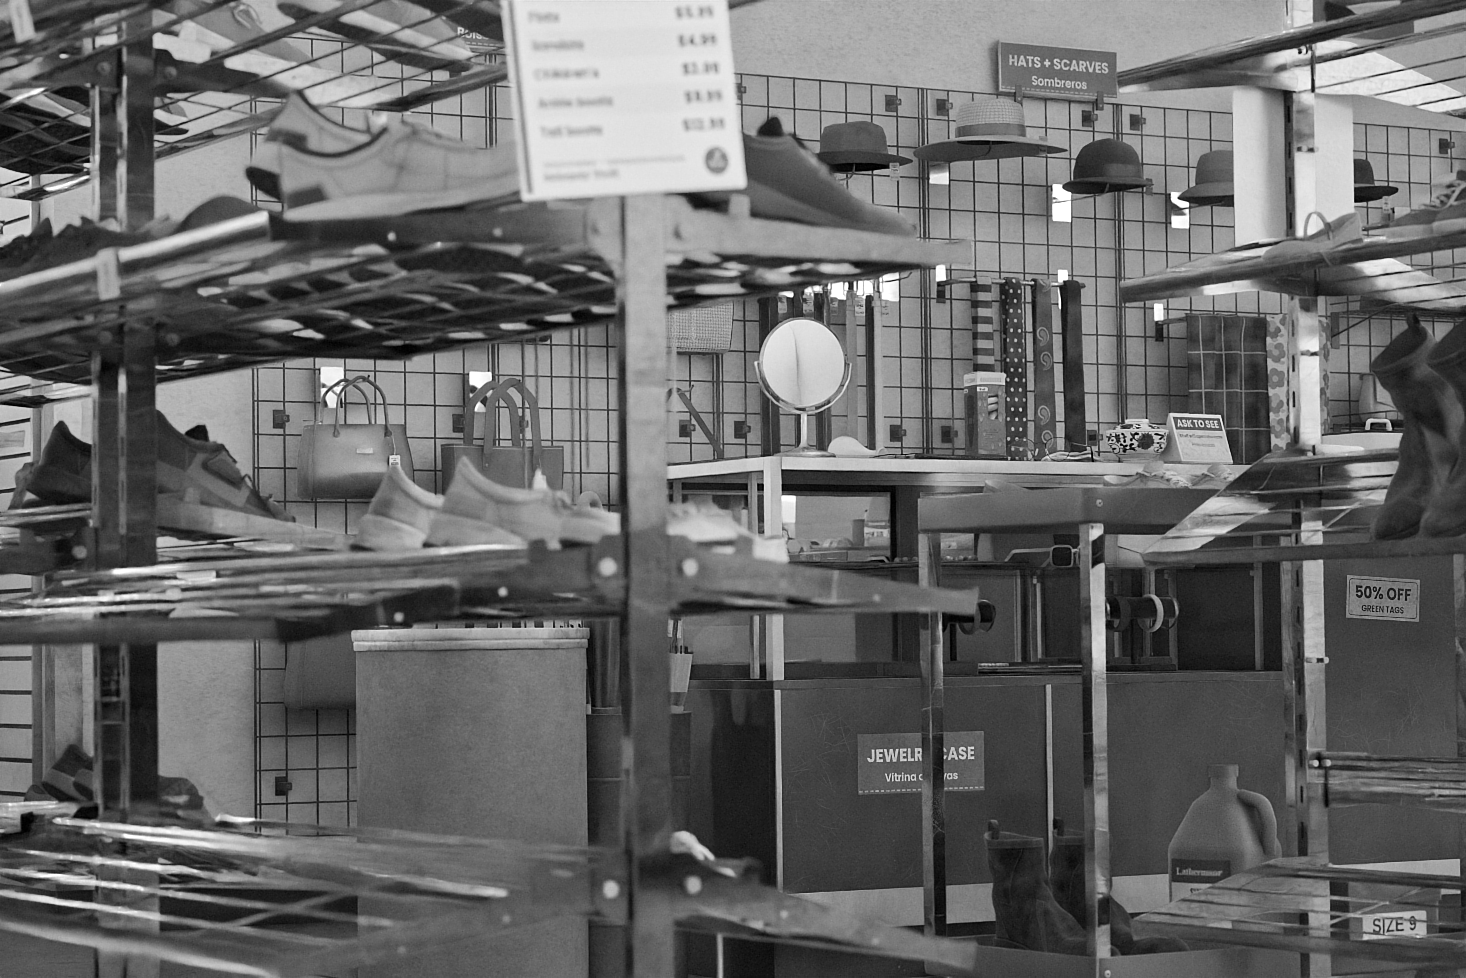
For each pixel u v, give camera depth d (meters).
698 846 3.692
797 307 8.897
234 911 8.185
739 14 8.969
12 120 5.114
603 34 3.138
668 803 3.140
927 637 5.339
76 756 4.708
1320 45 5.165
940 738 5.338
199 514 4.349
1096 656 5.014
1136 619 7.167
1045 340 9.208
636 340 3.144
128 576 3.918
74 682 8.015
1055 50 9.405
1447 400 4.601
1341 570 7.251
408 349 4.367
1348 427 9.903
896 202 9.182
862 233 3.280
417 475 8.467
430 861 3.262
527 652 6.287
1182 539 5.003
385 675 6.308
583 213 3.135
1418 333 4.639
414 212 3.232
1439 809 5.217
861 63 9.146
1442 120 10.122
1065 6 9.478
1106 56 9.488
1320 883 5.108
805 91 9.058
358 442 8.170
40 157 5.217
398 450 8.223
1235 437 9.443
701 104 3.185
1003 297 9.187
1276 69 5.123
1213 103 9.713
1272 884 5.057
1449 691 7.381
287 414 8.269
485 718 6.254
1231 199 9.533
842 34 9.121
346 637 8.134
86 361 4.986
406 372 8.422
